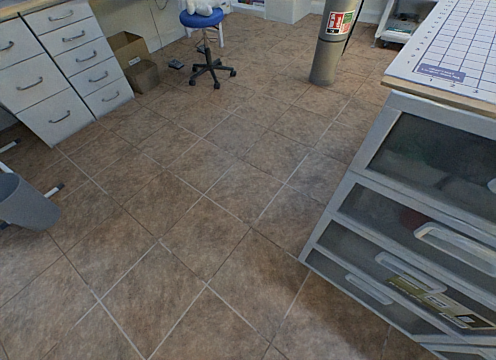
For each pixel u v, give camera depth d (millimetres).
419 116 305
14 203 970
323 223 645
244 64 2082
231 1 2861
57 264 1047
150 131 1586
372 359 773
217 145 1457
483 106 263
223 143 1465
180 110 1714
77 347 848
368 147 385
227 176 1297
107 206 1225
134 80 1762
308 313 866
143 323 881
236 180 1276
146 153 1455
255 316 871
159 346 834
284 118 1578
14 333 889
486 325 509
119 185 1309
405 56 338
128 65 1883
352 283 789
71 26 1309
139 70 1928
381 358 774
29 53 1222
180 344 833
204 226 1116
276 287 928
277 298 904
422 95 289
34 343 864
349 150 1358
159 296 936
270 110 1642
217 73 2014
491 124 262
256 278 954
